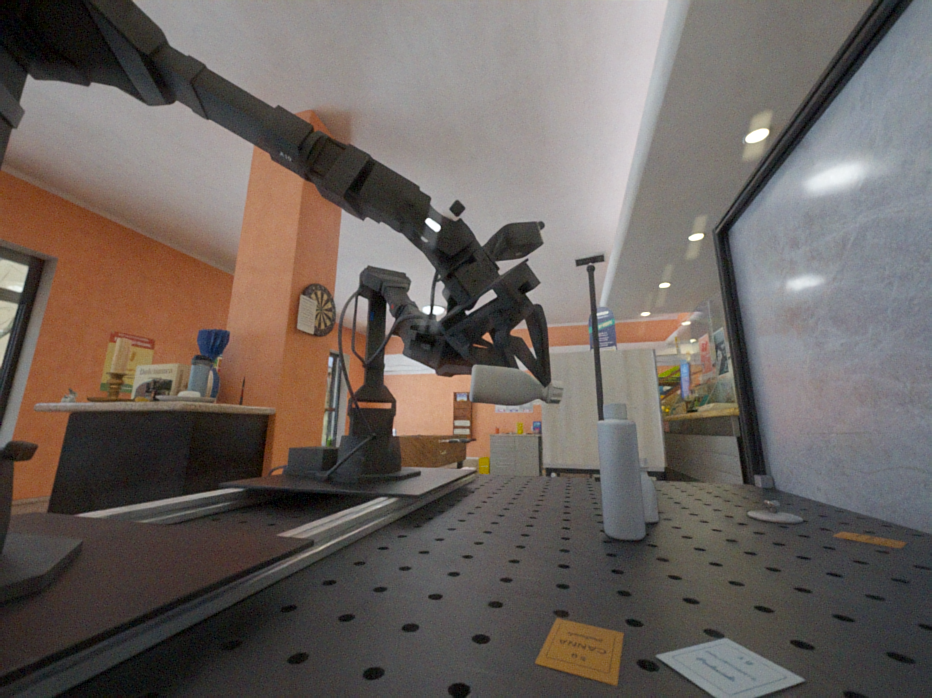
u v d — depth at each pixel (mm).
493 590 322
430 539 469
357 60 2152
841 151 634
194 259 4596
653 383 2529
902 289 534
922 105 491
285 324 2160
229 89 323
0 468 254
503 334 337
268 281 2263
